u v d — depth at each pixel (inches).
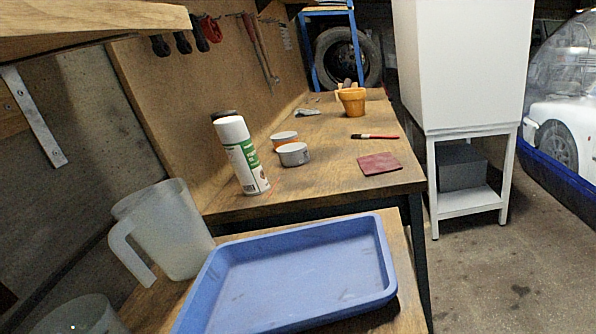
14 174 9.56
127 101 17.39
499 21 49.30
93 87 14.50
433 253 70.08
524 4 48.96
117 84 16.50
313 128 46.73
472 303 56.81
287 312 14.87
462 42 49.33
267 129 43.29
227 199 25.98
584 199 71.93
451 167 75.11
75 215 12.79
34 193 10.53
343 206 29.47
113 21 8.46
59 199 11.91
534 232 77.32
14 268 9.14
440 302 57.07
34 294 10.01
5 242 8.90
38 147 10.86
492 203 73.75
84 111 13.82
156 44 18.45
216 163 27.58
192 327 12.82
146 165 18.82
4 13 4.71
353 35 78.91
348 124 48.42
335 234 19.96
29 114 10.19
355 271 17.65
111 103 15.95
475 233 77.09
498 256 69.00
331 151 36.84
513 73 55.64
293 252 19.15
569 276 62.91
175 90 22.13
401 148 37.47
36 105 10.75
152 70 19.37
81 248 13.11
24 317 9.44
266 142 40.84
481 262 67.21
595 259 67.62
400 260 18.76
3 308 7.34
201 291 14.36
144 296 15.52
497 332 51.03
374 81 89.90
